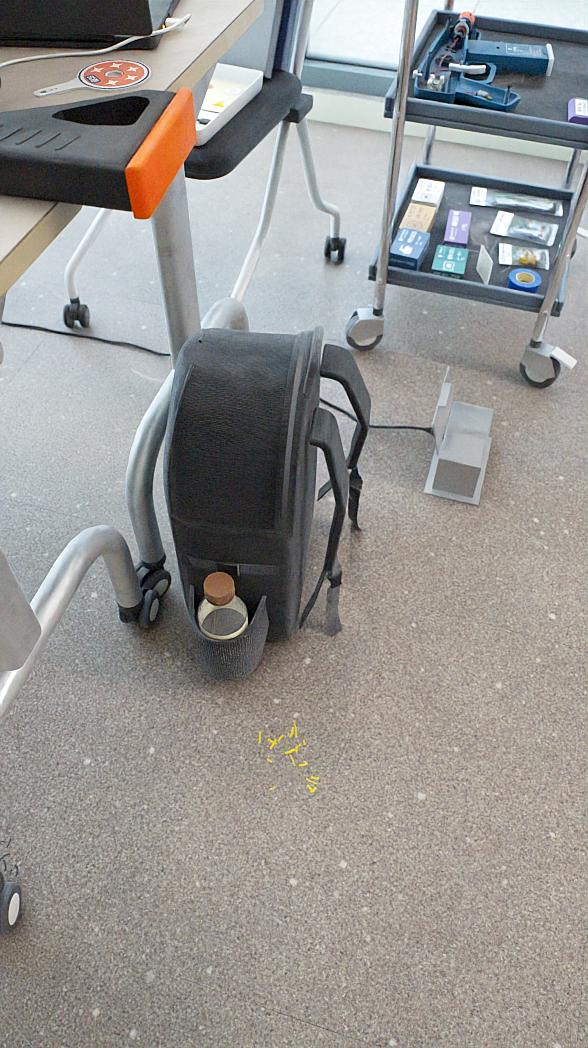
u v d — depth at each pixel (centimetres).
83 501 135.6
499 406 152.1
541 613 122.9
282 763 107.3
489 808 103.8
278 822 102.3
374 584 125.8
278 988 90.3
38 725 110.0
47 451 142.8
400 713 112.1
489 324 168.0
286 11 131.6
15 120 61.6
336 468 92.2
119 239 186.0
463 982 90.9
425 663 117.2
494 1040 87.3
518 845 100.8
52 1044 86.3
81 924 94.1
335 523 98.3
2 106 73.5
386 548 130.3
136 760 107.1
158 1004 89.0
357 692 114.0
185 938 93.4
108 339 161.9
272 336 96.6
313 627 120.7
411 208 160.5
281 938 93.6
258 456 89.2
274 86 134.0
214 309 120.2
